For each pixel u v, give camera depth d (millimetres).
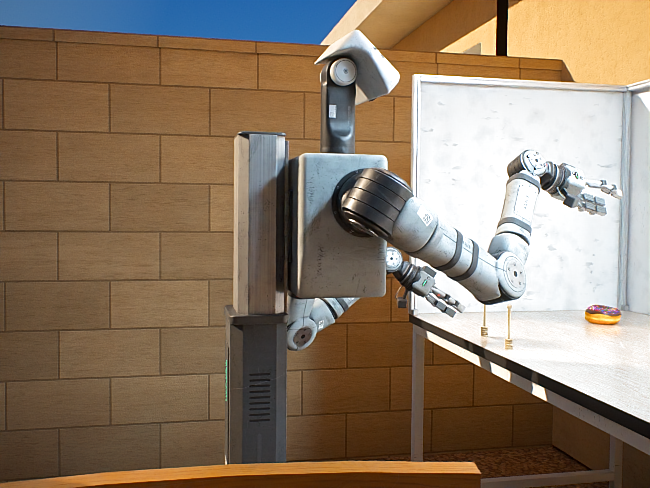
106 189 2851
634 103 2357
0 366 2795
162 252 2908
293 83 2992
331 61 1372
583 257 2380
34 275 2807
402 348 3147
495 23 3929
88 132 2827
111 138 2846
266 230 1313
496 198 2307
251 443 1311
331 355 3079
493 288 1303
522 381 1527
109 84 2835
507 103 2302
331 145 1371
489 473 2977
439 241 1215
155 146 2884
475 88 2276
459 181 2277
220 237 2956
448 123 2263
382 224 1146
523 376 1502
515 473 2980
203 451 2980
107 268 2865
